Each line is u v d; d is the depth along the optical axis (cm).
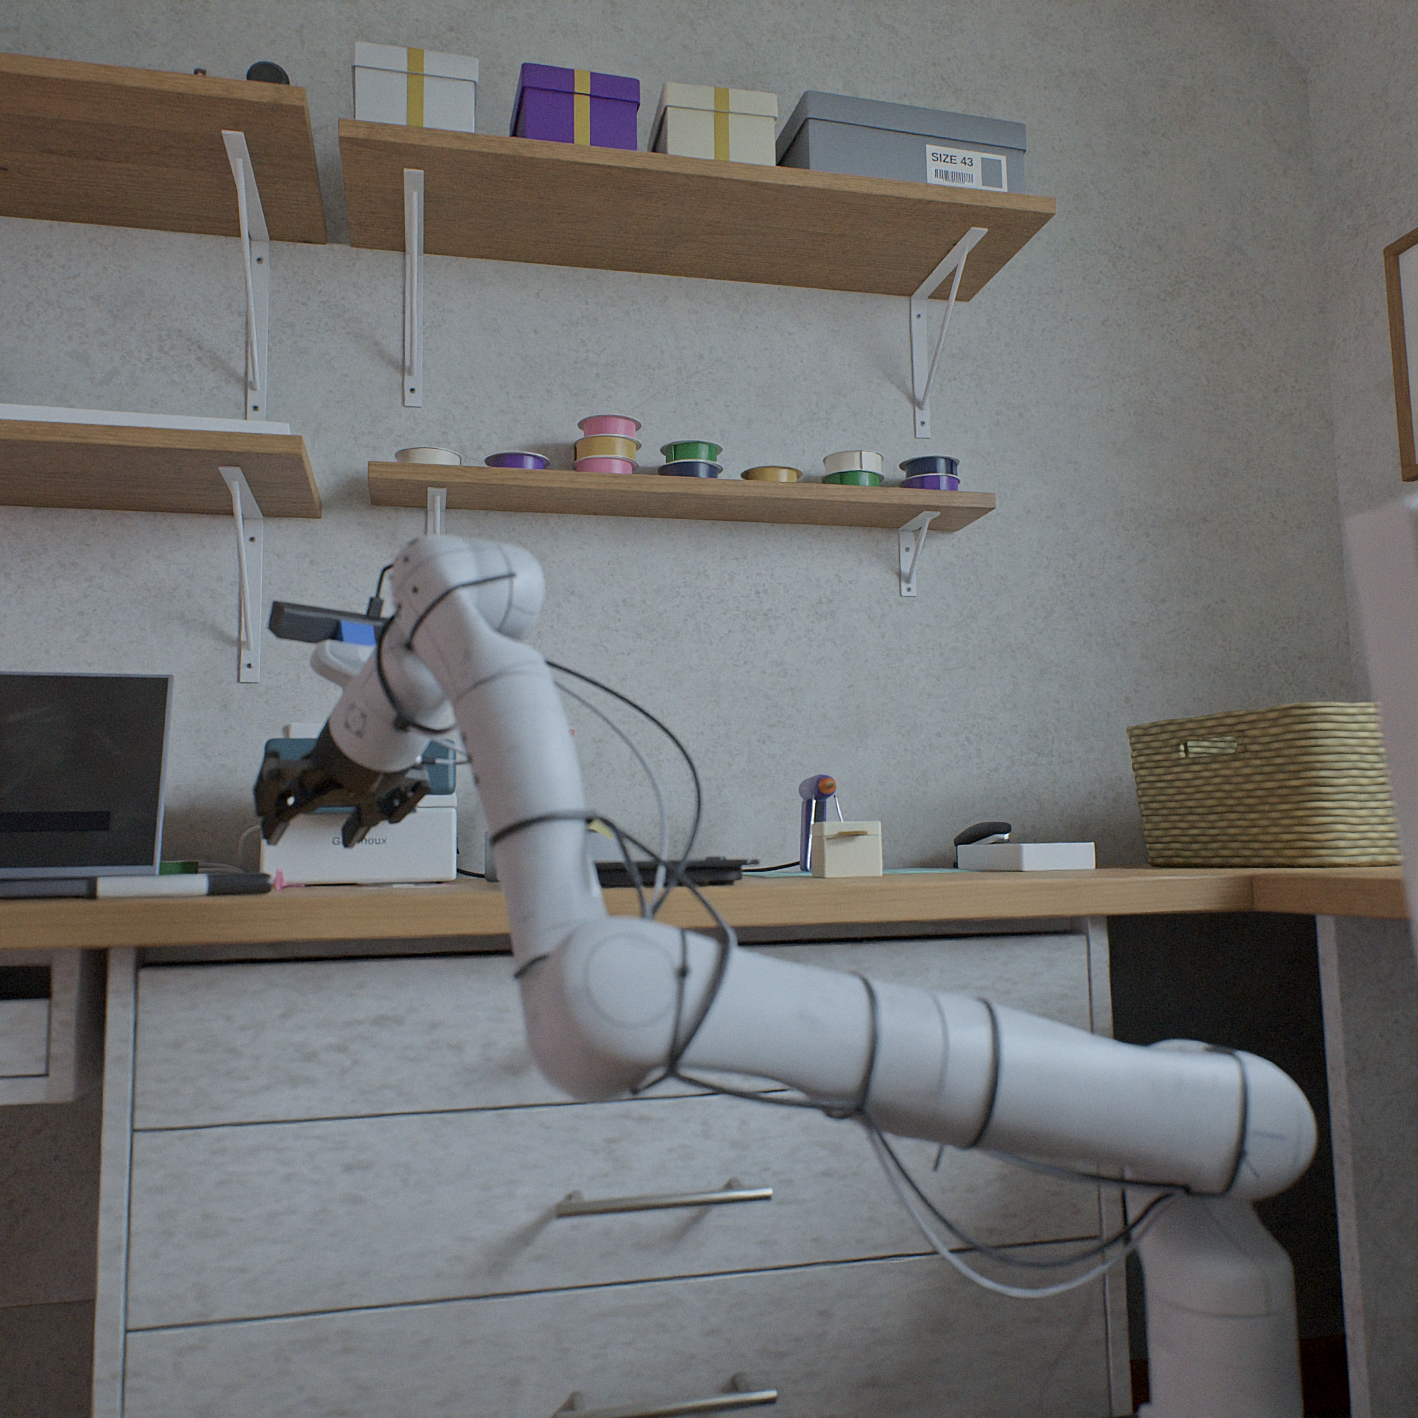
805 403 173.6
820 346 175.1
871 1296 103.0
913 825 170.1
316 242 160.1
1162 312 188.5
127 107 130.6
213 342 156.3
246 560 153.9
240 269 158.1
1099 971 110.7
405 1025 97.1
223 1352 91.7
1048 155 187.1
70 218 153.0
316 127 162.4
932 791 171.3
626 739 90.4
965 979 108.0
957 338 180.1
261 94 130.0
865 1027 73.9
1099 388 184.5
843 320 176.3
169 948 96.5
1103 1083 77.1
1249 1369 78.6
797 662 169.0
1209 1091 78.7
